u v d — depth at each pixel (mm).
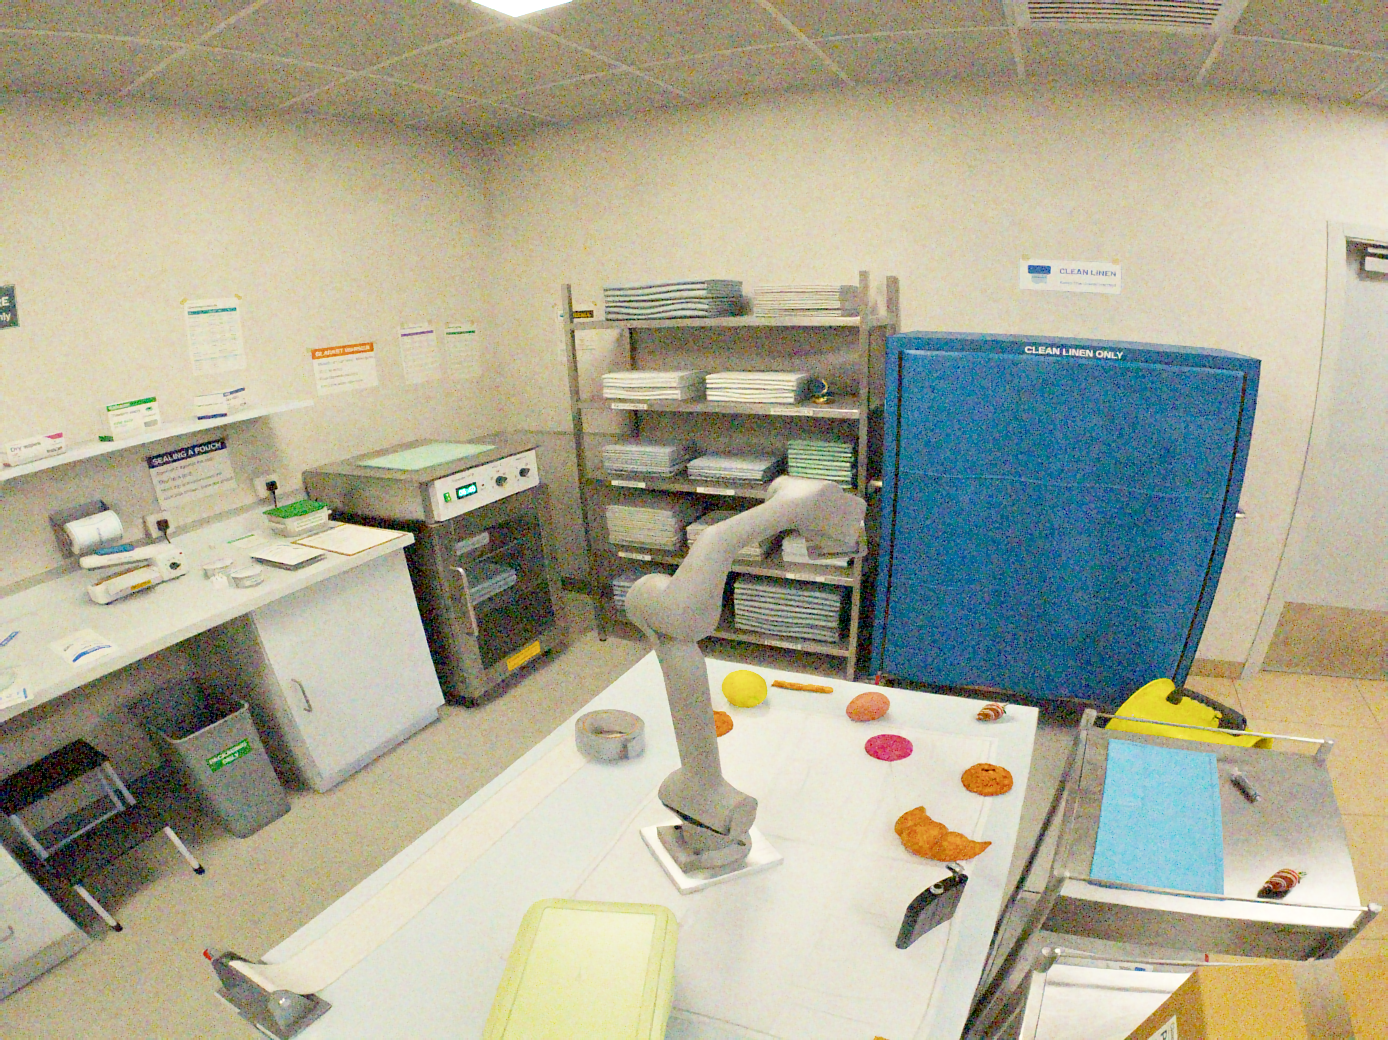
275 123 2004
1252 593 2357
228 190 1944
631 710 1274
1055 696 2227
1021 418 1961
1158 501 1859
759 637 2838
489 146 2936
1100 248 2160
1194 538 1860
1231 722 1633
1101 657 2120
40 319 1513
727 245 2713
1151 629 1995
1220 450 1746
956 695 2611
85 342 1661
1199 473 1790
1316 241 1804
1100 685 2149
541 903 691
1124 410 1831
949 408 2025
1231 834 803
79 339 1641
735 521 751
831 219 2509
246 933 1429
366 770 2217
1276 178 1777
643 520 2921
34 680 1223
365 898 789
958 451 2061
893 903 782
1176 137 1872
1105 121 1953
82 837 1428
